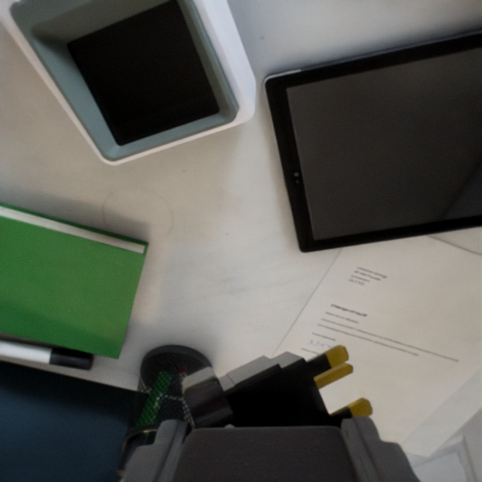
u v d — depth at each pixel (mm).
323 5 341
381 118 380
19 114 400
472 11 339
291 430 100
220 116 332
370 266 477
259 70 370
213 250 475
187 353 554
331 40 354
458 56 350
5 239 456
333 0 339
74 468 646
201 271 492
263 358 220
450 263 470
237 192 435
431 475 1542
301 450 92
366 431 174
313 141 394
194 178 428
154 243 474
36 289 492
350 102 373
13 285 491
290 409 192
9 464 615
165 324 541
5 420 647
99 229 466
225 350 562
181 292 511
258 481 82
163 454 161
